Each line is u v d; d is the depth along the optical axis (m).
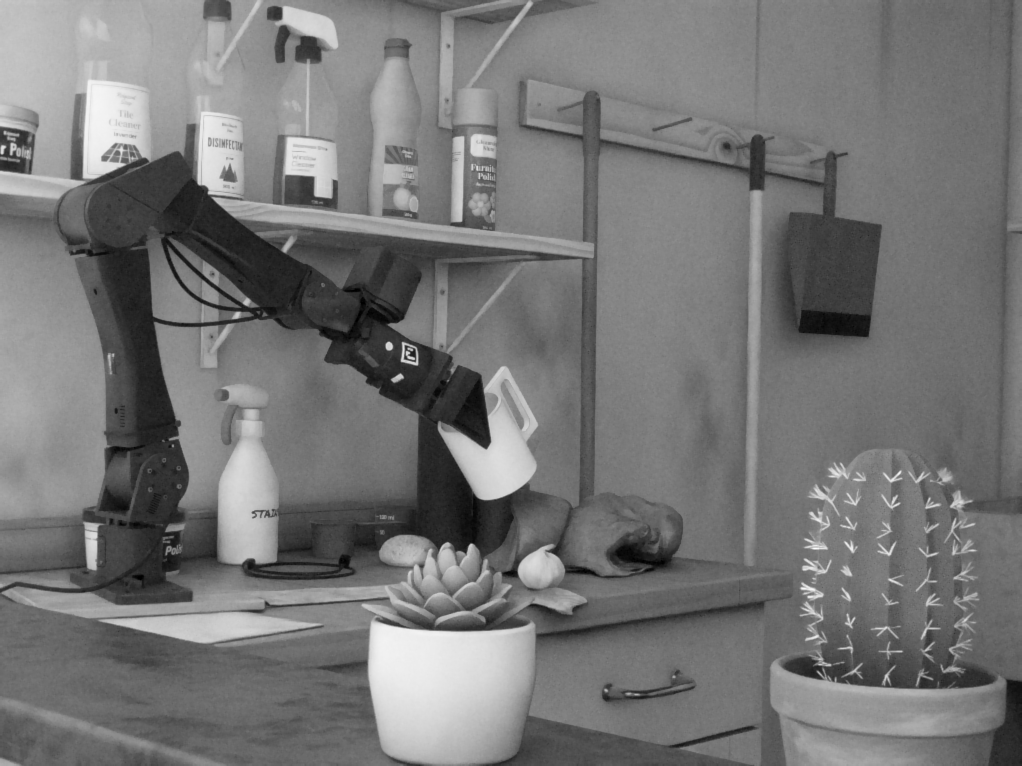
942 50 3.406
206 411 2.034
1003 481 3.637
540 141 2.485
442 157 2.330
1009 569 3.038
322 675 0.980
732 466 2.876
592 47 2.571
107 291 1.550
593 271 2.427
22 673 0.965
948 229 3.441
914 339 3.344
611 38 2.605
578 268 2.557
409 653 0.749
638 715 1.854
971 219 3.516
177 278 1.707
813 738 0.597
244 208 1.800
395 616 0.767
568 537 1.950
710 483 2.829
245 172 2.072
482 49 2.387
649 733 1.870
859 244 2.990
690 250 2.772
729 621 1.983
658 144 2.669
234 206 1.789
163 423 1.586
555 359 2.520
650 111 2.651
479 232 2.076
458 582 0.767
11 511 1.839
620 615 1.771
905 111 3.298
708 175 2.806
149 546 1.579
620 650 1.827
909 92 3.308
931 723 0.576
